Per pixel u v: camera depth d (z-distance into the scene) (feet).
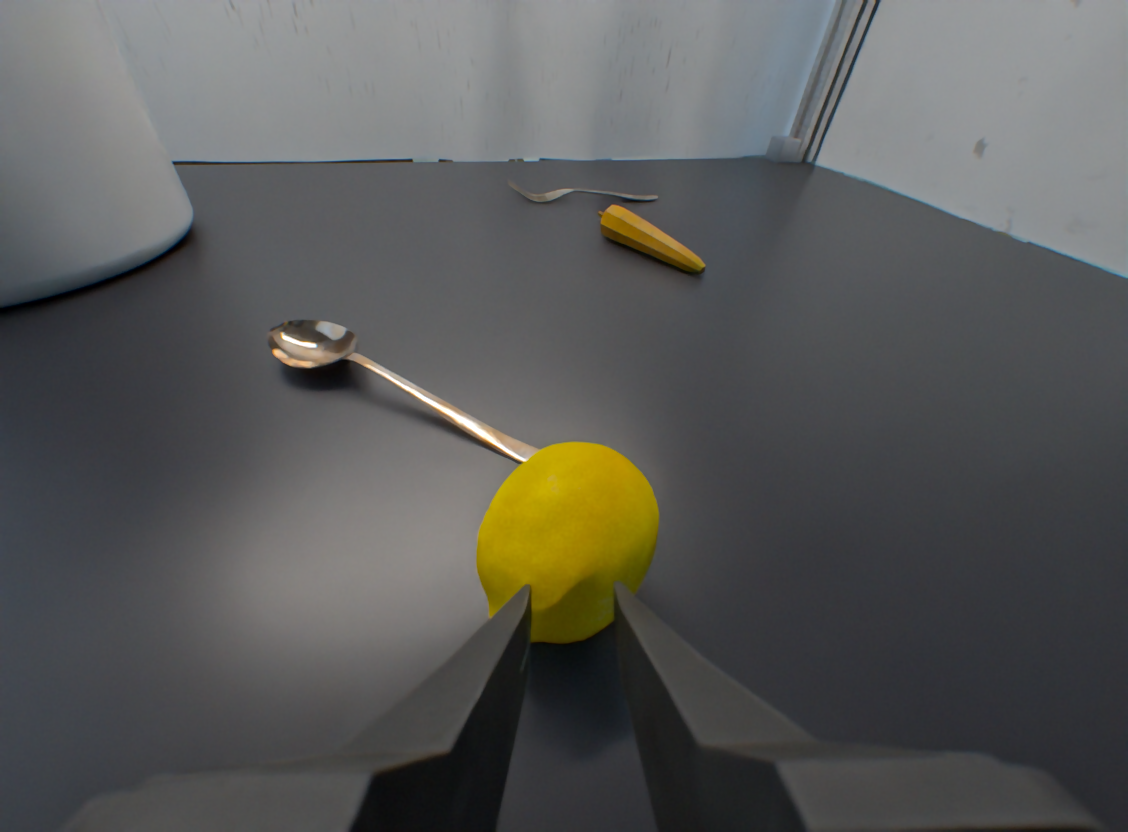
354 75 1.758
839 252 1.515
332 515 0.610
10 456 0.644
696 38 2.088
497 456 0.712
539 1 1.808
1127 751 0.466
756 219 1.721
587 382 0.873
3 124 0.791
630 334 1.019
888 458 0.773
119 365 0.811
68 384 0.765
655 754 0.256
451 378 0.852
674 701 0.222
